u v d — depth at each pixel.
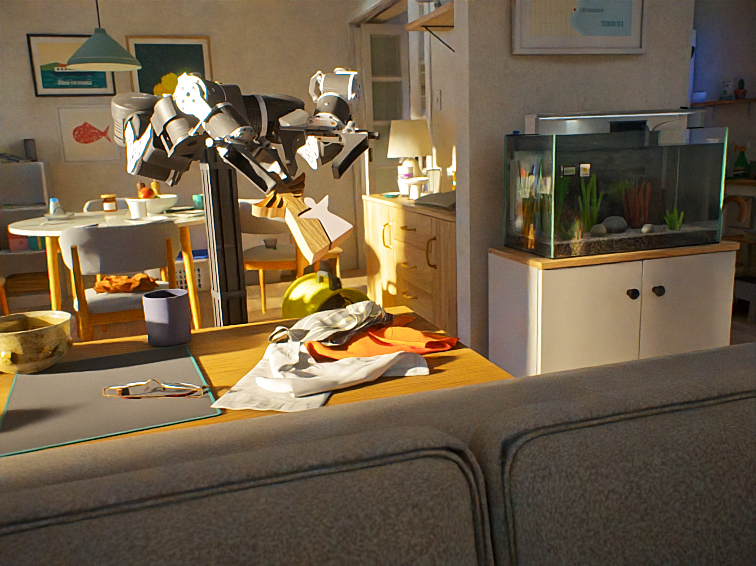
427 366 1.044
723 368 0.883
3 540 0.497
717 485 0.641
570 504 0.606
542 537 0.605
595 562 0.607
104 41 3.423
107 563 0.492
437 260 2.931
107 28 5.046
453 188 3.581
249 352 1.158
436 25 3.501
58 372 1.086
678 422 0.657
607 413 0.648
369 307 1.299
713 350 0.956
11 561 0.486
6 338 1.024
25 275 5.135
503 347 2.202
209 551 0.510
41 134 5.047
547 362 1.995
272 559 0.519
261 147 1.034
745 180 3.916
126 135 1.279
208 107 0.996
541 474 0.610
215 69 5.323
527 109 2.253
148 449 0.708
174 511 0.527
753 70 4.051
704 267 2.102
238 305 1.502
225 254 1.468
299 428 0.745
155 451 0.703
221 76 5.346
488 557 0.607
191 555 0.507
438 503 0.574
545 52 2.195
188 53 5.219
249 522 0.526
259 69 5.422
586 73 2.293
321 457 0.571
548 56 2.239
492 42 2.172
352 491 0.560
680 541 0.629
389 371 1.026
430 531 0.568
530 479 0.609
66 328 1.093
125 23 5.076
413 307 3.292
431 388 0.958
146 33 5.130
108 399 0.959
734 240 3.974
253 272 5.396
